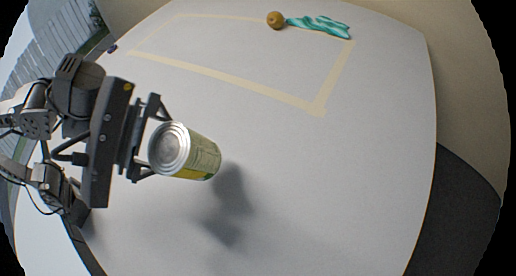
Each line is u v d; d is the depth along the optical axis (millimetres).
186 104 528
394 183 334
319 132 423
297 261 303
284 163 401
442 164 946
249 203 372
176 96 552
